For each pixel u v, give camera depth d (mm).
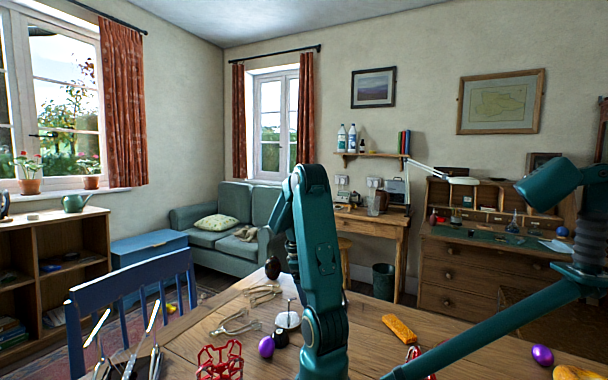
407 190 2385
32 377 1592
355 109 2779
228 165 3672
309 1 2376
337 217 2374
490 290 1922
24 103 2073
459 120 2332
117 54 2379
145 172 2653
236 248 2496
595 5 1920
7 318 1765
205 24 2876
